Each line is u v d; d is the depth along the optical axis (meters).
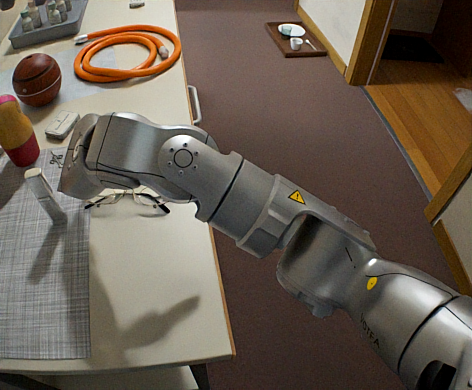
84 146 0.286
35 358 0.345
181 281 0.422
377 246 1.435
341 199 1.576
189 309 0.401
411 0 2.353
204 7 2.697
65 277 0.412
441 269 1.371
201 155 0.252
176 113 0.601
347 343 1.187
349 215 1.525
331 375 1.115
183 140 0.253
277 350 1.170
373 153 1.764
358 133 1.848
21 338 0.357
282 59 2.243
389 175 1.679
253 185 0.258
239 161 0.264
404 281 0.203
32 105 0.585
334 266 0.250
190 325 0.390
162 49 0.693
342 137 1.821
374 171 1.689
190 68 2.133
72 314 0.384
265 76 2.112
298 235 0.276
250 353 1.161
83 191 0.315
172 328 0.386
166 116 0.596
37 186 0.385
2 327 0.361
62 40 0.762
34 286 0.400
